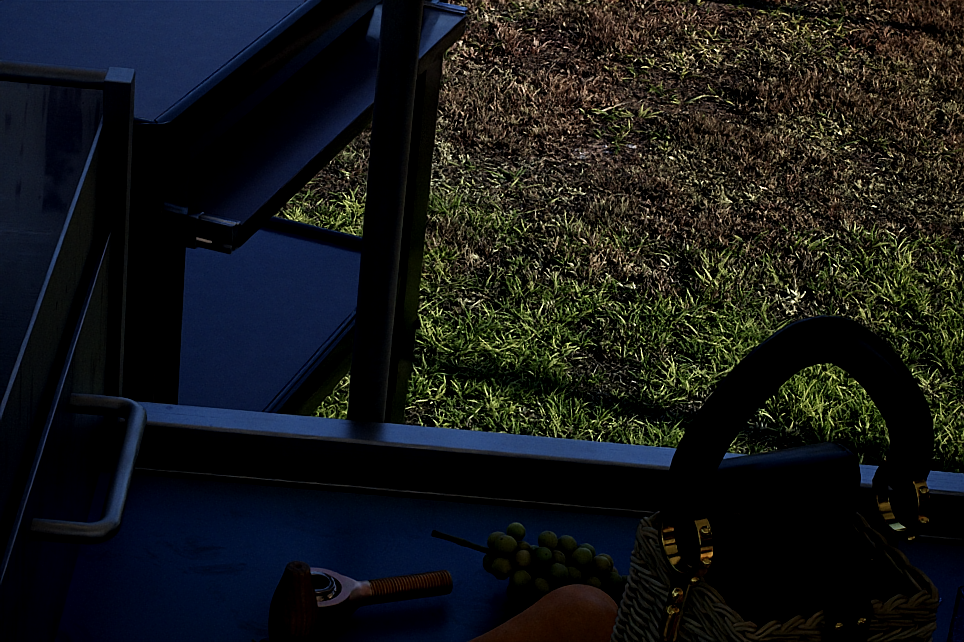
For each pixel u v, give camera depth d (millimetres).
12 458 1338
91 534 1377
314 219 4276
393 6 1632
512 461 1742
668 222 4398
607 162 4618
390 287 1724
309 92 2235
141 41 2062
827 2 5493
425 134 2546
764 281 4233
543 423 3734
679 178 4582
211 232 1987
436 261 4149
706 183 4559
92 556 1637
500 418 3732
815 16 5407
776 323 4090
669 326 4032
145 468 1747
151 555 1644
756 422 3782
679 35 5208
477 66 4949
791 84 4987
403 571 1656
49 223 1696
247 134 2142
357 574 1648
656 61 5078
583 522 1731
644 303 4099
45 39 2046
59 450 1473
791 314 4127
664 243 4312
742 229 4407
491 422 3700
